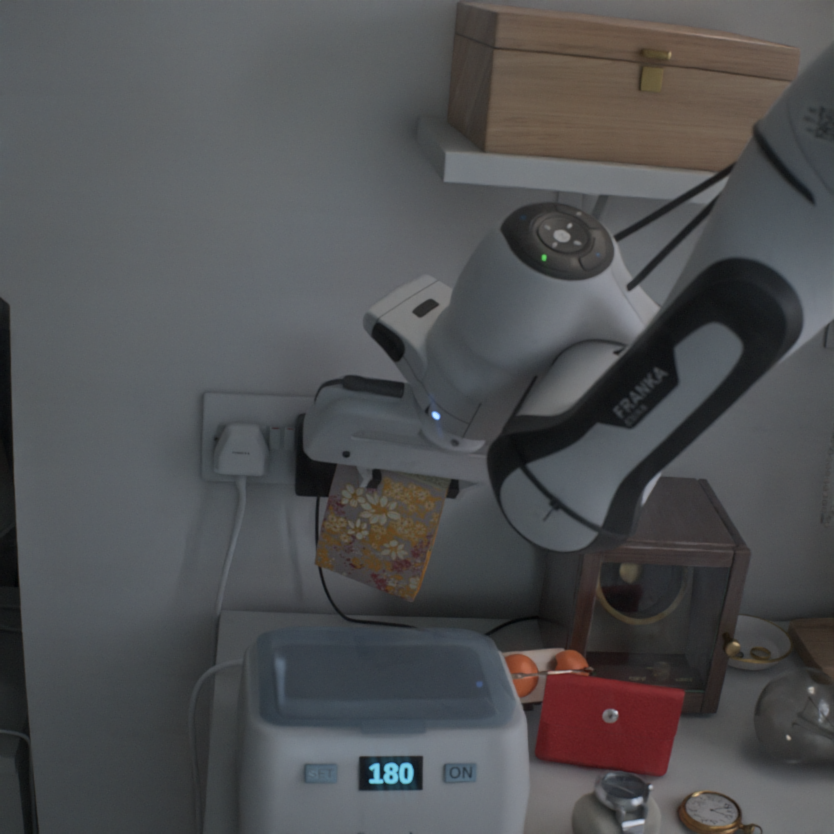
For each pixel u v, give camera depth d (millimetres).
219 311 1125
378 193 1101
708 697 1089
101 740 1275
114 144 1063
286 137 1076
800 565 1277
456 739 865
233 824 913
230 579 1221
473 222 1118
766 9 1070
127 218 1087
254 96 1060
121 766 1288
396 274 1128
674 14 1066
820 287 624
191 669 1253
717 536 1063
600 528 750
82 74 1038
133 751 1283
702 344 651
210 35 1038
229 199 1090
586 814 896
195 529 1199
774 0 1067
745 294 626
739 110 923
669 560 1039
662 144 924
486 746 868
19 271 1094
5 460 1436
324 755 851
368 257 1121
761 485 1239
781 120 615
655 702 984
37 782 1288
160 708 1267
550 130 909
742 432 1216
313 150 1082
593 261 771
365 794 852
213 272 1112
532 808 962
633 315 788
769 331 631
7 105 1041
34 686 1245
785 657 1172
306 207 1099
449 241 1122
